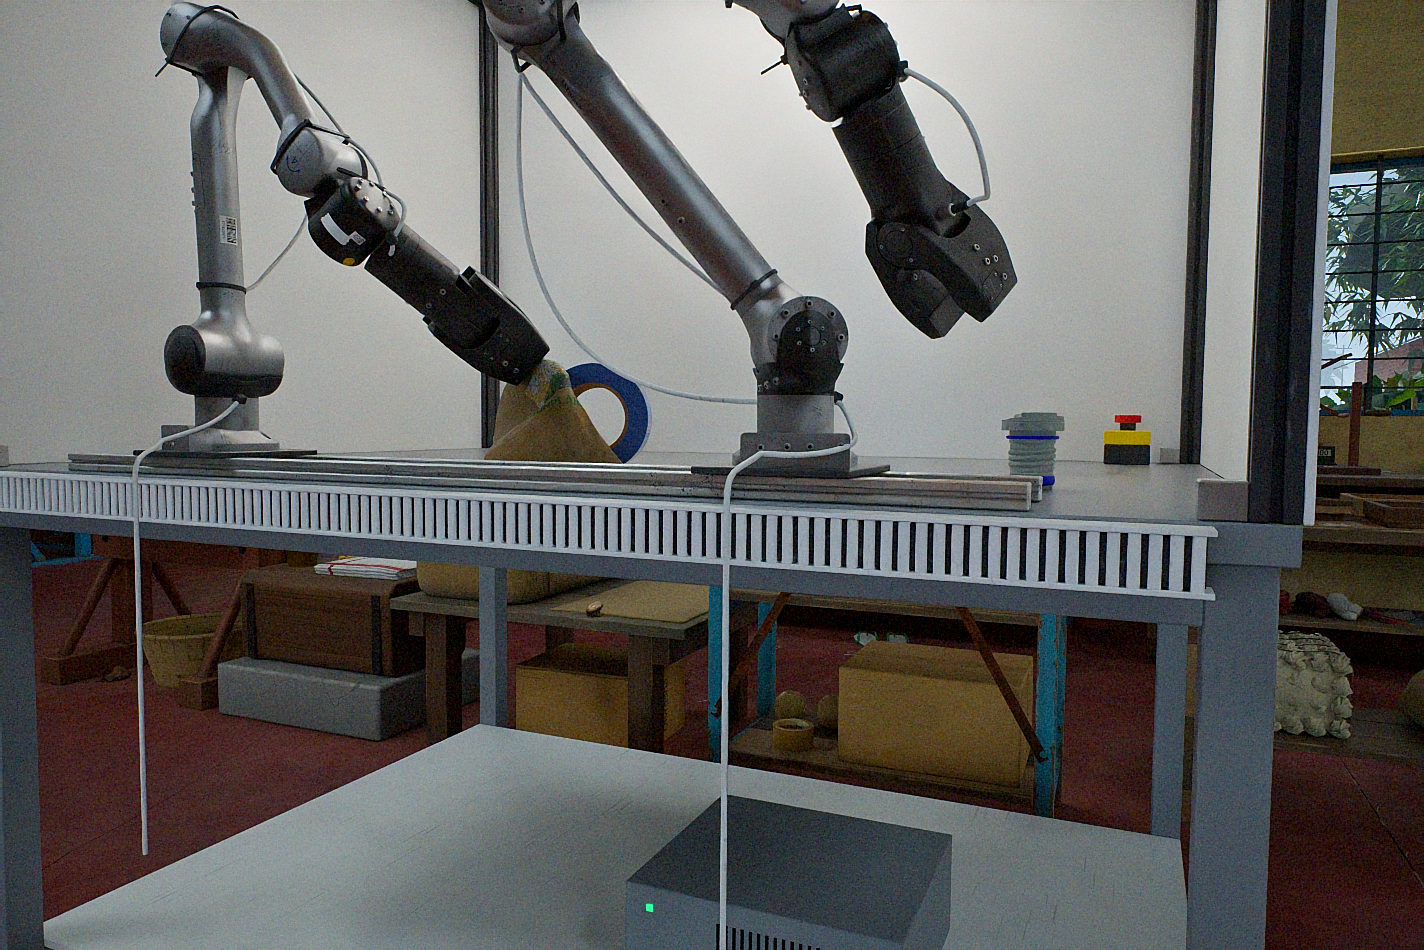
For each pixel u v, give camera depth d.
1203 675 0.638
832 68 0.760
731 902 1.090
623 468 0.916
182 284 1.451
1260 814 0.628
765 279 0.775
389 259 0.990
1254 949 0.633
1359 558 3.889
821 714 2.405
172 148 1.429
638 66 1.957
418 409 1.937
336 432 1.740
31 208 1.250
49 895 1.819
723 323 1.908
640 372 1.990
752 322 0.781
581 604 2.550
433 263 1.014
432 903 1.339
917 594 0.713
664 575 0.798
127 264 1.371
